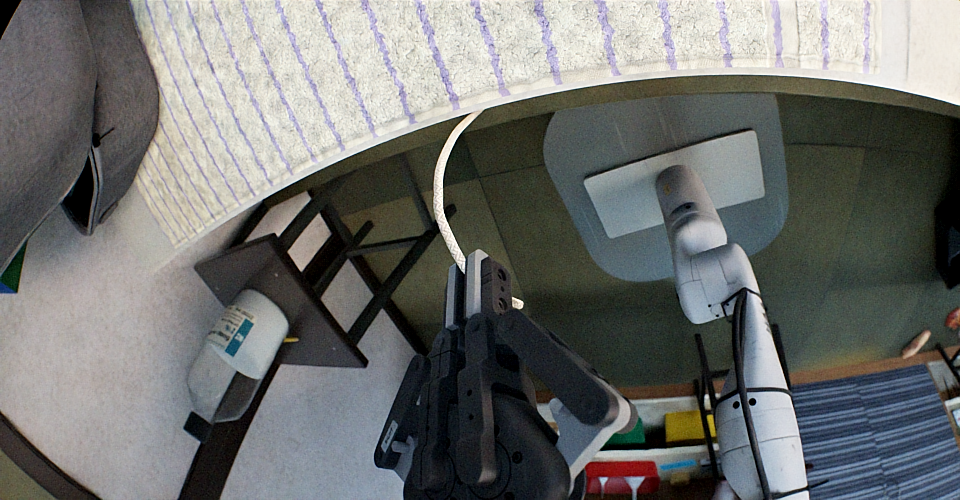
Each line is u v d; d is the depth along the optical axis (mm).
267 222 841
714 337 1427
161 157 187
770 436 301
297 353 684
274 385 844
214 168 204
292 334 629
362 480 1145
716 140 574
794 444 295
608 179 666
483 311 154
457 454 116
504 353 156
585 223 758
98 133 84
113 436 329
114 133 101
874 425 1227
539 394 1850
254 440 740
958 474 865
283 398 871
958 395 1309
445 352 150
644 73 162
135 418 399
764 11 119
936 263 931
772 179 616
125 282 401
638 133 598
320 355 673
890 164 748
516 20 142
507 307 162
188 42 118
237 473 658
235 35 127
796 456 289
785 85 366
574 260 1216
